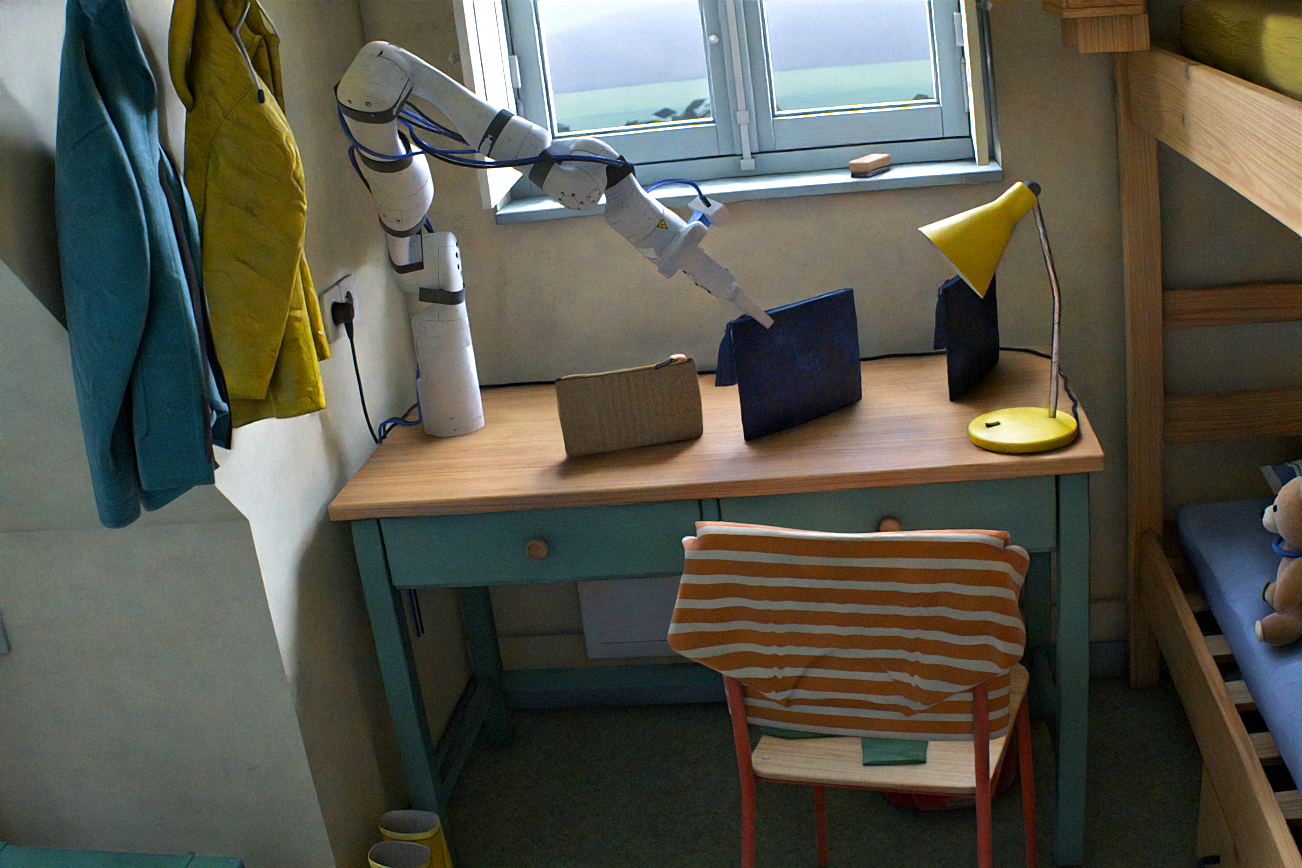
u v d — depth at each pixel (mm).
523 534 2138
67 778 2161
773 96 2616
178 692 2070
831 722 1791
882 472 2006
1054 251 2521
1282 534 1944
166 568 2000
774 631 1730
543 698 2933
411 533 2162
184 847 2172
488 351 2724
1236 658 2131
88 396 1470
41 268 1462
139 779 2138
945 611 1639
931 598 1644
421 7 2521
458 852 2479
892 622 1670
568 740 2813
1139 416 2518
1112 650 2737
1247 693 2074
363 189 2509
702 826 2475
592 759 2734
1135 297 2448
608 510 2107
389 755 2427
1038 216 1962
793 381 2193
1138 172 2375
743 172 2659
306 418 2188
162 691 2073
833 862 2323
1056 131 2449
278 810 2118
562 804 2594
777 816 2475
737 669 1758
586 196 1964
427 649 2684
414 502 2115
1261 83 1855
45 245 1472
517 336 2706
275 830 2132
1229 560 2264
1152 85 2134
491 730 2804
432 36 2537
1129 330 2481
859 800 2488
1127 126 2352
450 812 2607
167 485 1500
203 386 1489
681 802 2556
